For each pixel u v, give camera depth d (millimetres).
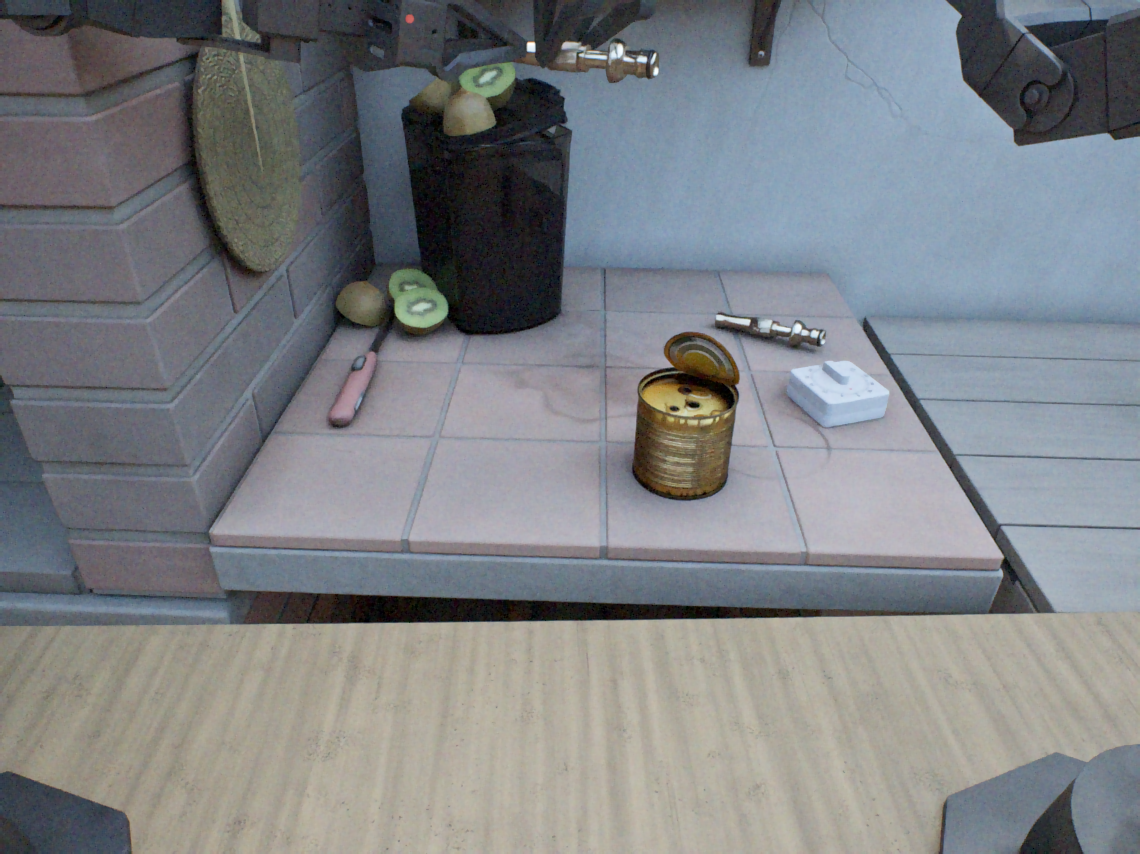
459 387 810
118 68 491
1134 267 1070
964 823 455
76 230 501
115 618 668
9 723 512
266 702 529
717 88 970
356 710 525
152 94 531
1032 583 676
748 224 1057
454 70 520
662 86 971
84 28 457
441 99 839
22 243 507
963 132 987
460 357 868
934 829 461
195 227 593
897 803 475
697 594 633
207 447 630
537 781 484
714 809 470
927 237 1058
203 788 476
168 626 584
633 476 686
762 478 687
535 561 621
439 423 756
